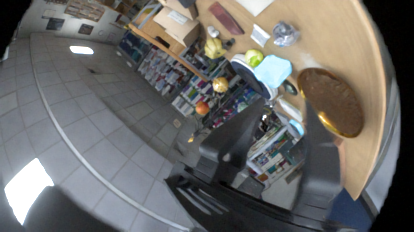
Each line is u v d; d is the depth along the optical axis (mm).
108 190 1362
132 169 1808
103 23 3849
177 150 3892
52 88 1209
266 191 4456
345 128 129
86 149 1358
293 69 210
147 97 4569
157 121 3886
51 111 1054
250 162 700
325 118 200
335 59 79
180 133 4390
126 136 2234
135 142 2311
